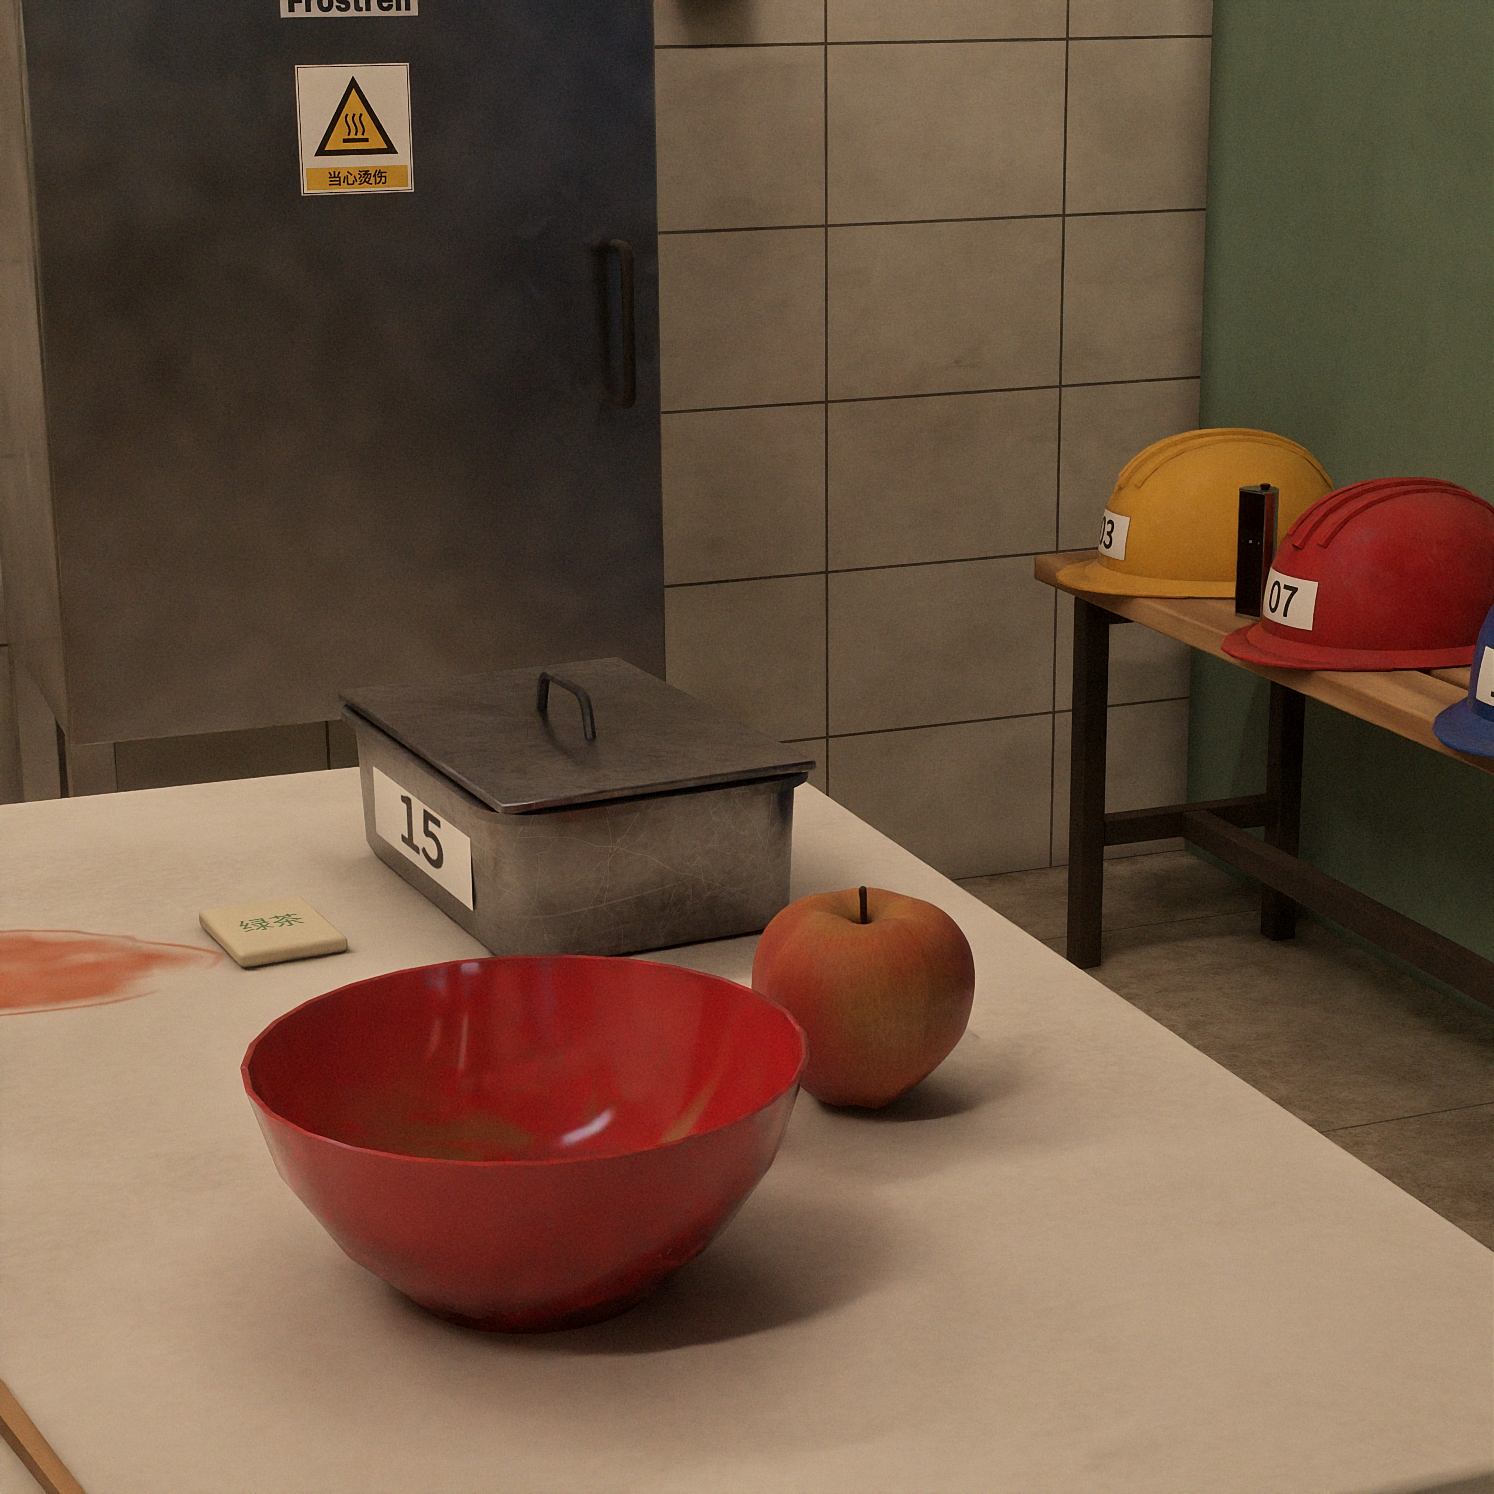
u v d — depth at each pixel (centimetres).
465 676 114.6
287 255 246.0
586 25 250.3
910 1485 65.6
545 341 256.2
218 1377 71.0
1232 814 317.3
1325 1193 80.9
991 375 331.3
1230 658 275.4
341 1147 68.6
